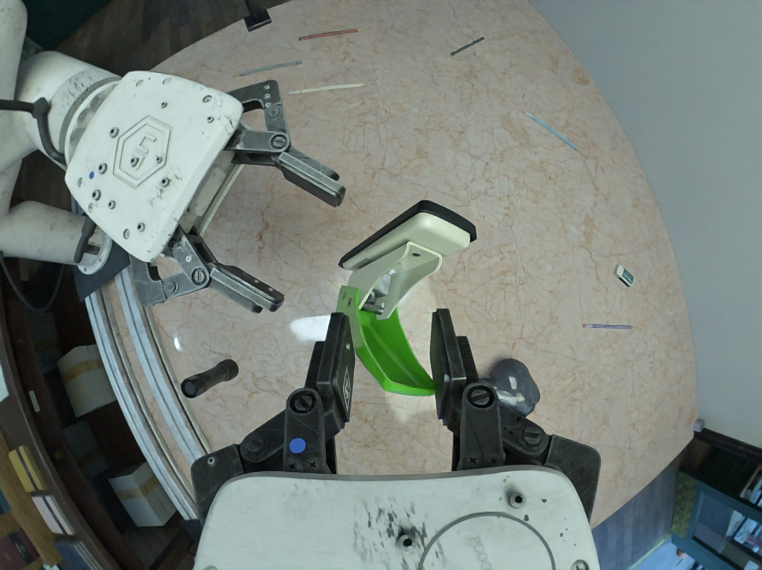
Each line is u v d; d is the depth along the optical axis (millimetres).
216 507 55
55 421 535
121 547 513
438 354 110
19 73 62
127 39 1187
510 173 503
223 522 52
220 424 464
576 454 75
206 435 462
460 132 499
